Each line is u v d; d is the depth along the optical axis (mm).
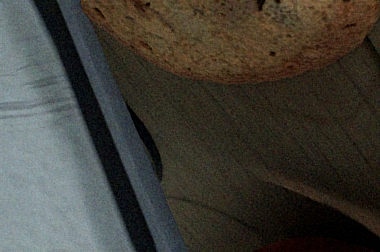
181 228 220
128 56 164
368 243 182
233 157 177
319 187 172
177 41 140
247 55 135
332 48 128
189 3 130
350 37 124
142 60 163
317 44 127
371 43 133
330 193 172
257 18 126
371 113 144
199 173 190
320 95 146
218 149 178
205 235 217
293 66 135
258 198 187
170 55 145
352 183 165
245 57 136
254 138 167
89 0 143
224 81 148
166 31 138
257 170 177
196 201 203
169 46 142
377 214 170
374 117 144
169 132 181
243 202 192
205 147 179
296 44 128
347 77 139
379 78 136
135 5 136
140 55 154
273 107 156
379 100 140
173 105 171
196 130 175
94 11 145
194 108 168
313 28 123
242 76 143
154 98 172
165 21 136
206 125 172
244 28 129
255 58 135
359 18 120
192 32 135
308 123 155
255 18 126
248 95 156
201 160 185
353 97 142
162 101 172
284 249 164
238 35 132
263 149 169
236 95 158
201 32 135
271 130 162
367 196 166
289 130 159
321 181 169
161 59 149
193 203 205
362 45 132
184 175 195
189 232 220
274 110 156
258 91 153
